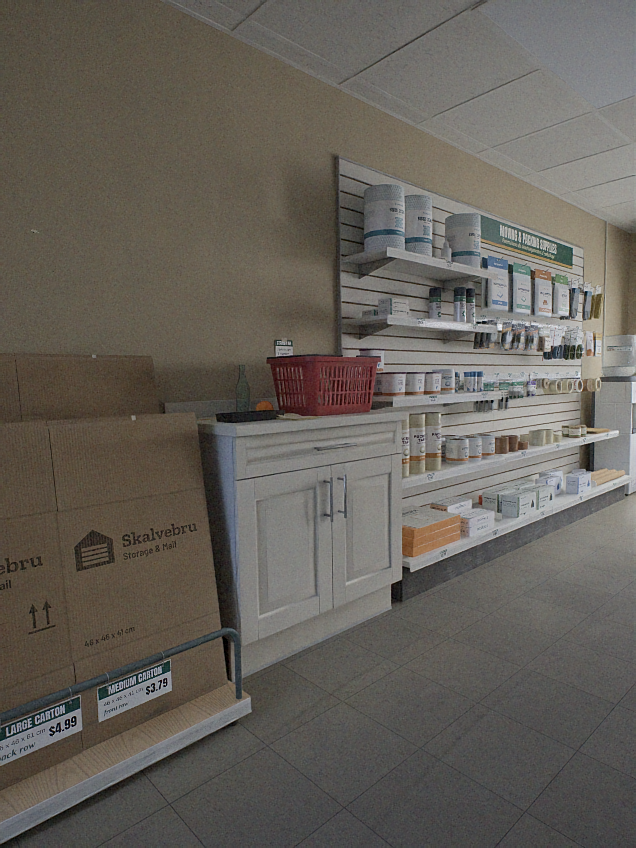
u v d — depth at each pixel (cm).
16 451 137.7
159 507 161.5
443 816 127.1
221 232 219.4
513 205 377.9
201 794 135.2
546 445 359.3
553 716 163.6
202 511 170.9
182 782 139.4
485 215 350.4
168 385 206.7
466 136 313.5
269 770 143.1
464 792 134.3
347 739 154.8
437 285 318.4
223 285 221.2
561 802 130.7
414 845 119.4
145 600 155.5
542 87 262.2
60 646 139.3
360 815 127.8
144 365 190.8
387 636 216.0
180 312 208.7
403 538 253.8
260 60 228.4
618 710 165.9
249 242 228.9
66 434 146.2
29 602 135.7
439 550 260.3
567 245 435.8
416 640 212.3
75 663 141.2
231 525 178.2
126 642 150.5
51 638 138.1
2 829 118.4
